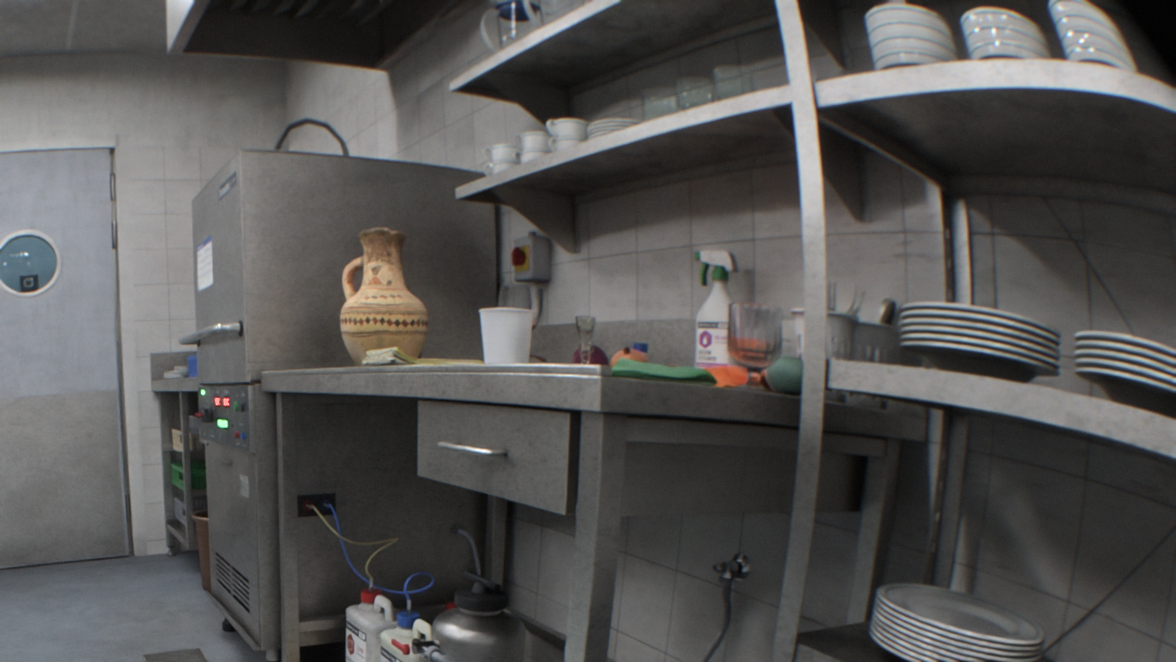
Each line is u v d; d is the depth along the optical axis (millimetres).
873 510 1029
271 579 2168
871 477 1021
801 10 805
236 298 1973
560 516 2025
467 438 1117
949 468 922
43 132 3203
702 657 1498
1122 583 643
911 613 737
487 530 2249
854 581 1089
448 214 1956
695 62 1187
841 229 1013
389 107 2480
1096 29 214
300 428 2051
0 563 3854
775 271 1188
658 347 1525
